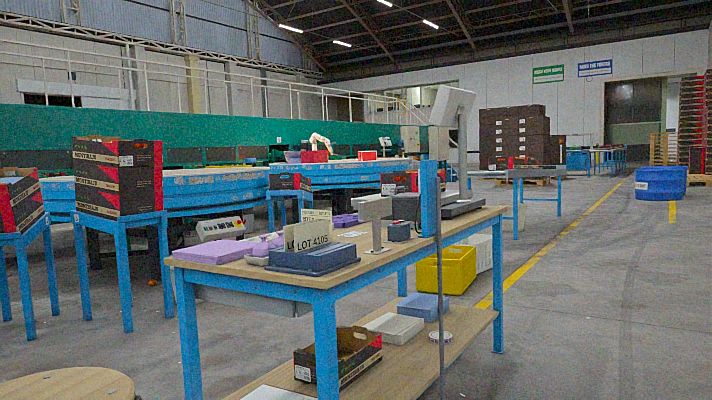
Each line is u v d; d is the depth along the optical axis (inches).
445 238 69.63
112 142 109.43
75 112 202.26
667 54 823.98
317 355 46.42
